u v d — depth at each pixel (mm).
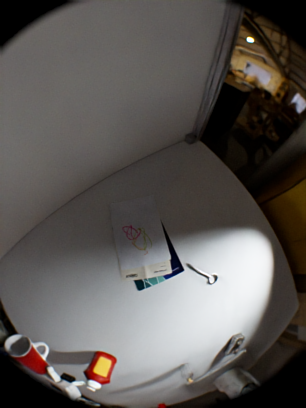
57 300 241
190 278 304
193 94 292
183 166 450
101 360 123
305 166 278
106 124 250
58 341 150
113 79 159
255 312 226
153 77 193
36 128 140
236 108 1044
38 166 205
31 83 65
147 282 298
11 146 117
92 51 83
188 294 284
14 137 112
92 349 169
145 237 347
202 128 432
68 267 297
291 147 437
